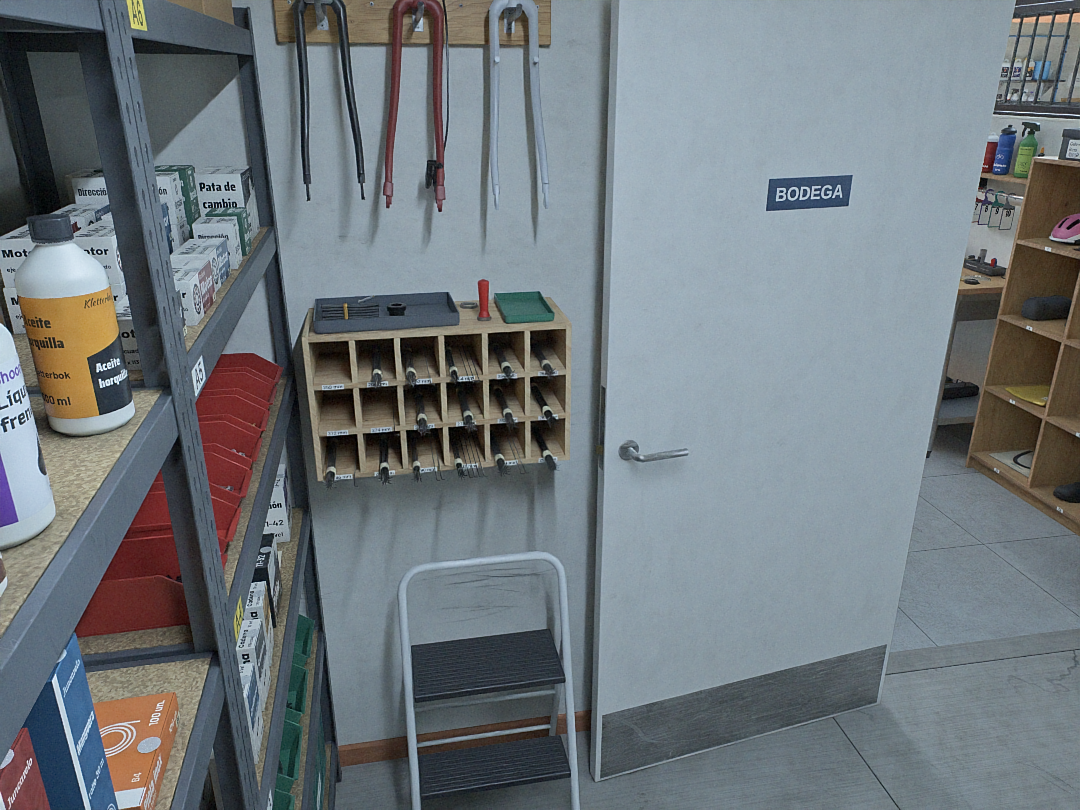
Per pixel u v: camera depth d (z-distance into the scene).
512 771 2.076
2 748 0.456
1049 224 3.776
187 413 0.899
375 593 2.213
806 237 1.918
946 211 2.023
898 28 1.806
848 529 2.301
